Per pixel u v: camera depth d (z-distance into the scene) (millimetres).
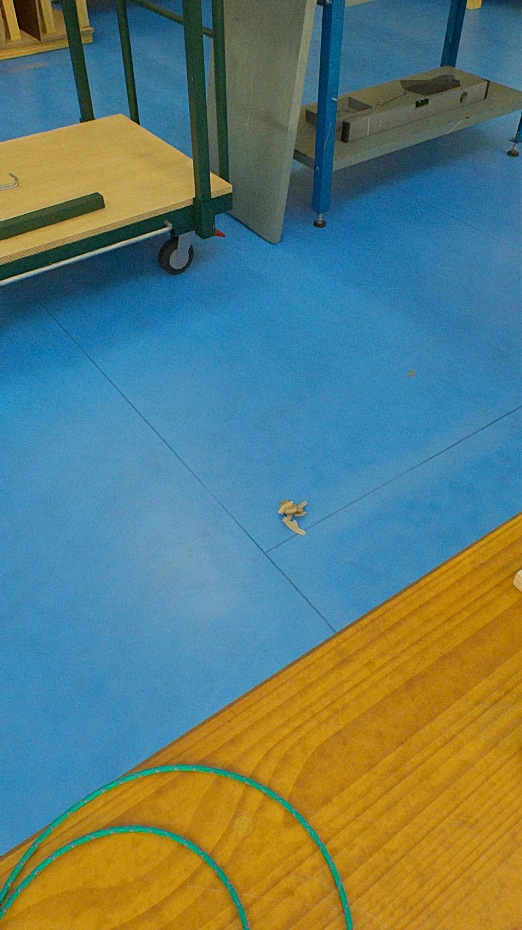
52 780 1016
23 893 333
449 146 2560
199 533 1327
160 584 1248
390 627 430
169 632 1181
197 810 358
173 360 1696
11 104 2863
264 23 1829
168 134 2650
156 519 1351
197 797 362
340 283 1931
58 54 3300
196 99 1588
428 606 441
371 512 1361
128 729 1067
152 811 358
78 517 1356
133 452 1478
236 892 330
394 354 1708
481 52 3292
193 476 1430
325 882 336
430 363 1683
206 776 369
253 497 1389
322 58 1836
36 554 1295
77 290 1911
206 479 1424
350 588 1240
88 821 355
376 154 2108
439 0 3915
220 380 1643
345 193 2307
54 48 3343
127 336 1764
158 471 1440
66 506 1375
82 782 1014
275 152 1942
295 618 1199
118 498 1389
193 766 369
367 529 1332
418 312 1832
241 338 1757
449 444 1491
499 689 402
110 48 3362
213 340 1751
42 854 345
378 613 437
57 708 1090
